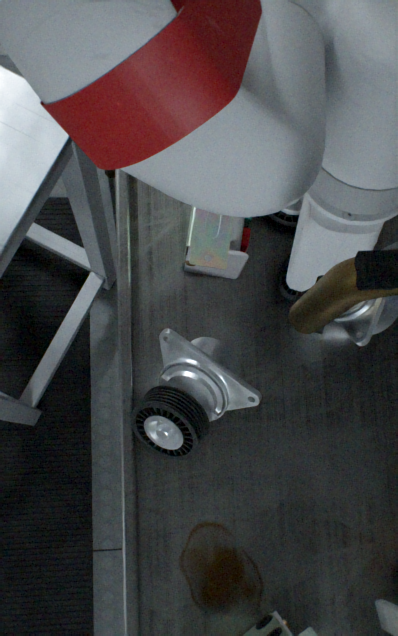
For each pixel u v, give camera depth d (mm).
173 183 308
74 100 265
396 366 628
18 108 732
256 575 589
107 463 1432
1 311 1463
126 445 586
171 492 595
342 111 351
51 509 1406
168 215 635
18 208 714
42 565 1386
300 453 609
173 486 596
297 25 311
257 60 297
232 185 305
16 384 1442
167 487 595
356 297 212
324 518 601
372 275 199
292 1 314
